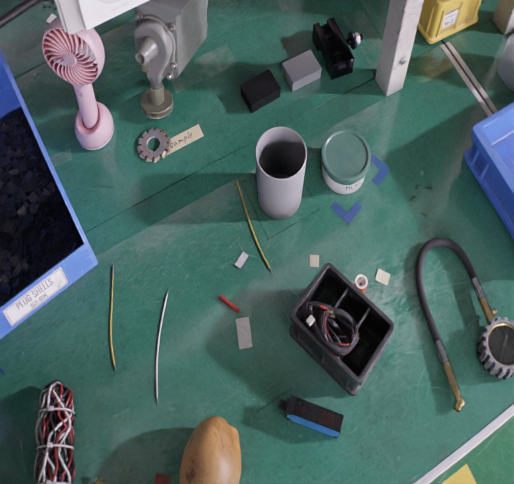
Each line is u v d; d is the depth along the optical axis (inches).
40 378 31.93
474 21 42.34
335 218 35.99
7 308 30.85
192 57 41.25
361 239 35.41
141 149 37.83
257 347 32.73
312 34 41.48
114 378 31.99
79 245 34.48
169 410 31.30
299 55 40.16
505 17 41.46
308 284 34.25
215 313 33.54
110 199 36.61
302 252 35.07
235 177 37.17
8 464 29.96
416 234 35.54
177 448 30.49
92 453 30.32
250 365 32.32
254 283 34.28
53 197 35.71
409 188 36.85
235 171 37.35
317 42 40.95
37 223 34.78
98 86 40.29
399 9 34.32
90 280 34.35
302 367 32.27
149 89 37.93
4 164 36.56
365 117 39.06
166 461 30.21
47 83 40.49
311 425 30.39
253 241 35.37
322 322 30.08
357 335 30.34
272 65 40.92
